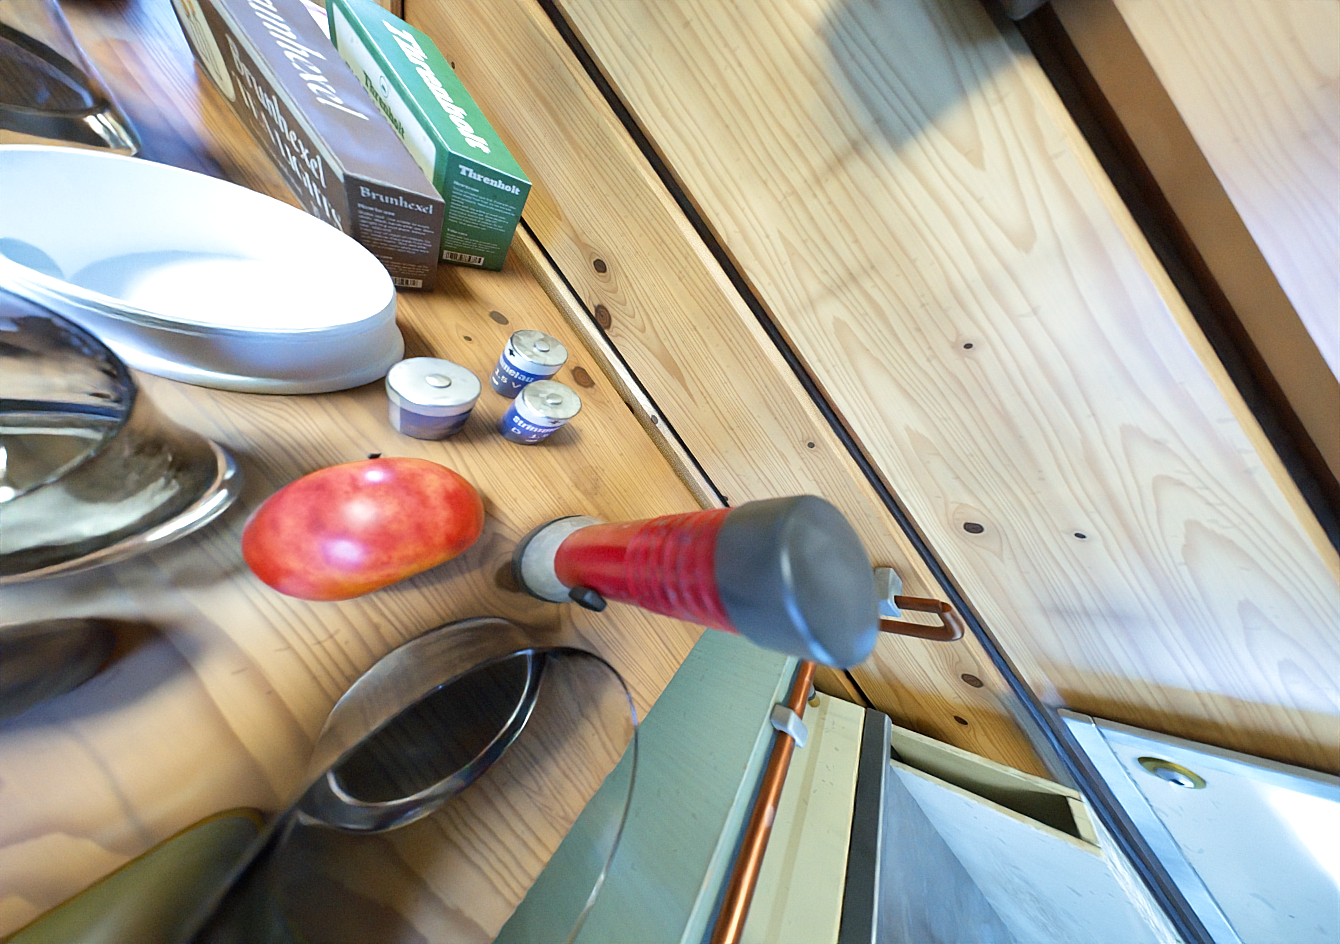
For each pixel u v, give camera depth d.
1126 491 0.134
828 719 0.251
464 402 0.134
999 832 0.184
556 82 0.198
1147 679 0.161
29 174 0.089
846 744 0.230
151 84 0.154
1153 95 0.094
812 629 0.054
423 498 0.104
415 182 0.144
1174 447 0.121
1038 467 0.147
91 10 0.152
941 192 0.126
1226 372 0.111
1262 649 0.132
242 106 0.159
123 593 0.095
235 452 0.121
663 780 0.161
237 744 0.097
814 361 0.184
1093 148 0.111
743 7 0.135
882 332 0.159
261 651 0.106
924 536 0.196
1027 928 0.211
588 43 0.178
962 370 0.147
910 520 0.200
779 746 0.159
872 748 0.221
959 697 0.233
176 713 0.093
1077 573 0.157
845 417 0.189
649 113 0.175
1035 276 0.122
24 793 0.077
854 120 0.131
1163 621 0.147
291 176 0.162
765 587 0.058
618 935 0.115
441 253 0.211
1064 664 0.181
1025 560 0.168
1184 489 0.125
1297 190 0.088
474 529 0.120
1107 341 0.119
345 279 0.152
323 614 0.118
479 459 0.178
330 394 0.148
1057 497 0.148
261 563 0.086
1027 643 0.187
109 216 0.106
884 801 0.194
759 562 0.061
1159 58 0.090
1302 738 0.137
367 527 0.091
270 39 0.128
